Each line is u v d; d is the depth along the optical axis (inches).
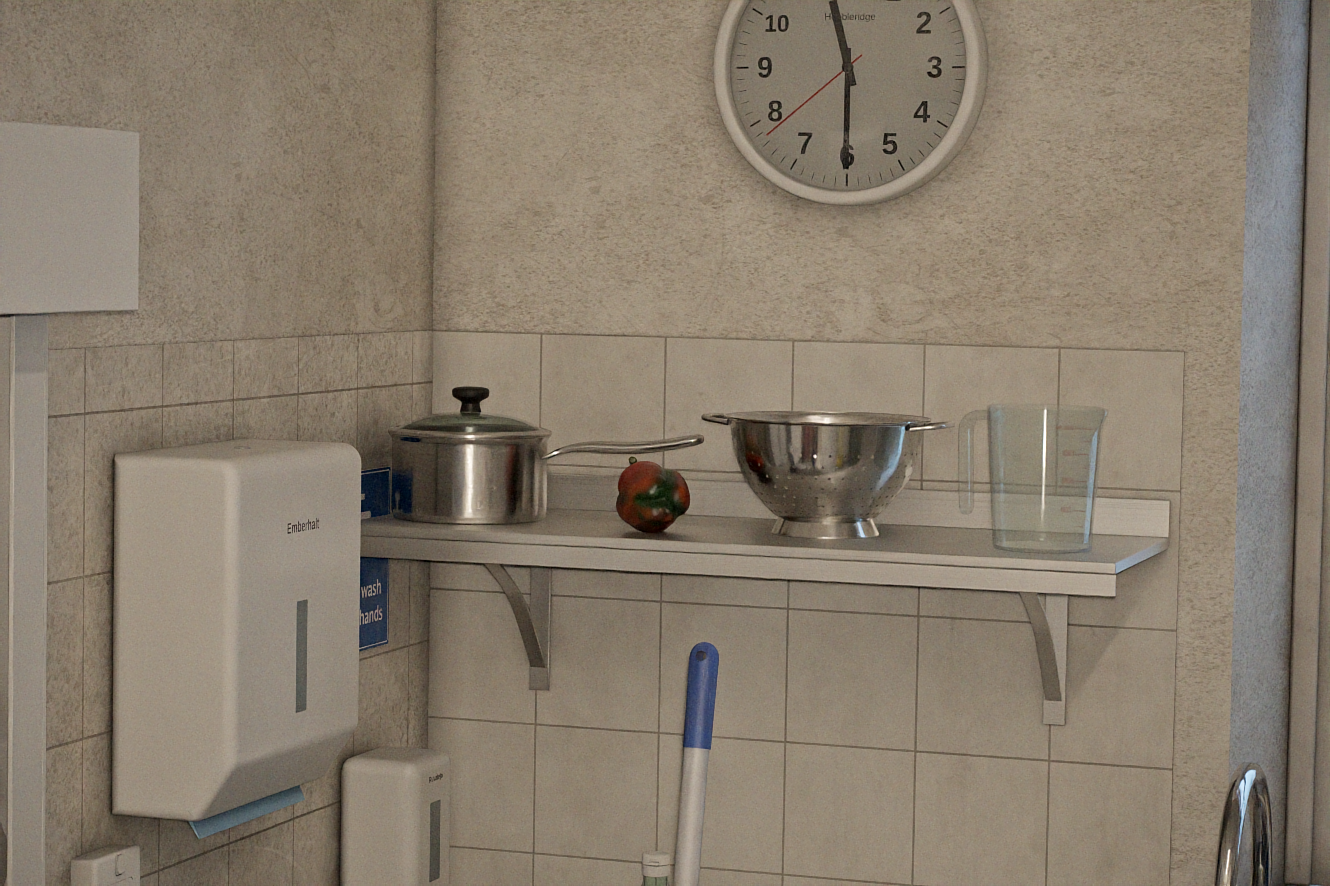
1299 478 136.55
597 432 141.81
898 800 138.16
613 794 142.48
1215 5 131.96
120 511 115.98
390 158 139.08
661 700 141.50
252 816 121.20
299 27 129.94
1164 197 133.08
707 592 140.52
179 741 115.69
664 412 140.73
